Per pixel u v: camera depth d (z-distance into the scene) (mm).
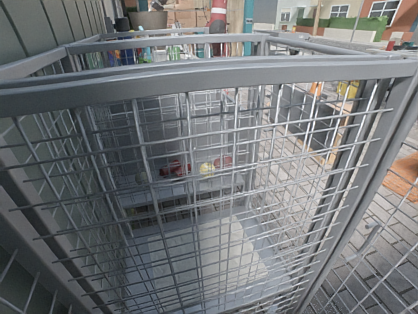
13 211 220
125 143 922
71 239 430
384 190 1511
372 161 355
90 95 175
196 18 5821
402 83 286
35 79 192
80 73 203
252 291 690
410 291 938
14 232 218
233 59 240
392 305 891
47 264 261
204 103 931
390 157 328
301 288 627
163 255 799
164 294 678
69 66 505
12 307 207
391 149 323
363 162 373
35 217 266
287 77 221
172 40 550
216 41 584
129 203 864
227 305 654
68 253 323
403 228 1229
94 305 371
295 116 573
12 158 234
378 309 879
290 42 504
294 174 1688
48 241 294
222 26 1537
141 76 180
